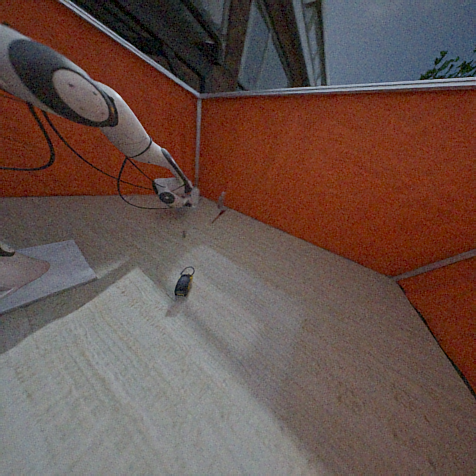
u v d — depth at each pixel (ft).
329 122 1.856
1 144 1.664
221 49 2.887
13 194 1.953
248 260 1.856
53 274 1.055
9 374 0.637
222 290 1.323
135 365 0.752
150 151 1.264
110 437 0.557
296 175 2.426
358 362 1.017
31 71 0.545
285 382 0.826
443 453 0.715
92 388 0.653
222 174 3.475
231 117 2.634
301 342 1.054
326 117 1.848
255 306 1.247
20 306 0.852
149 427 0.596
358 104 1.638
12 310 0.835
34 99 0.648
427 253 1.903
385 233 2.089
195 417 0.645
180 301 1.132
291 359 0.940
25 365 0.670
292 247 2.522
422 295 1.766
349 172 1.979
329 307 1.431
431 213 1.720
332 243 2.661
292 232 3.046
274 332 1.077
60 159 2.048
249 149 2.735
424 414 0.837
